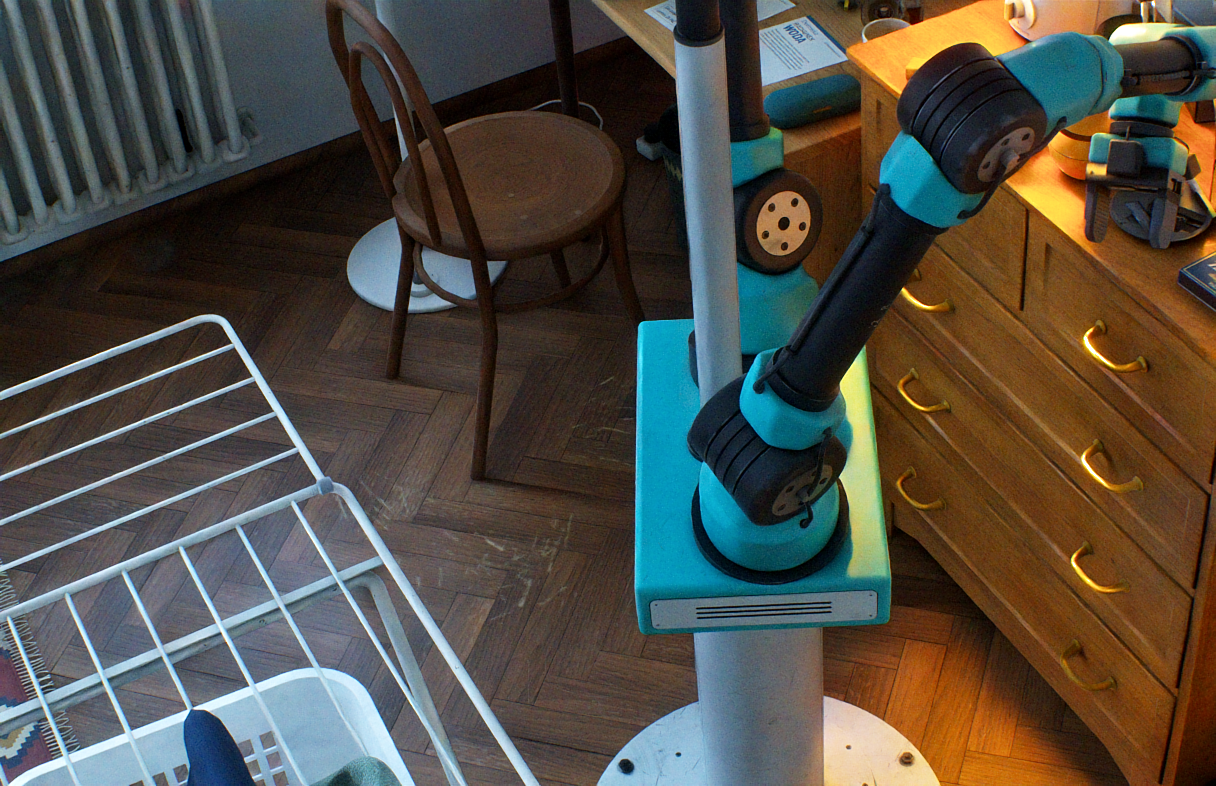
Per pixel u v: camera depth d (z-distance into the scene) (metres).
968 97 1.890
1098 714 3.049
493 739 3.276
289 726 3.081
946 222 1.967
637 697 3.316
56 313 4.186
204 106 4.122
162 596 3.568
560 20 3.853
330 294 4.153
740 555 2.328
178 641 2.274
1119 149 2.169
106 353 2.621
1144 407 2.629
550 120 3.730
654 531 2.427
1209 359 2.437
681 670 3.350
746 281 2.531
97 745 2.975
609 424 3.799
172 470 3.805
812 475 2.205
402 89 3.912
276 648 3.457
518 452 3.764
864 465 2.479
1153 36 2.165
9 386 4.025
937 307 3.010
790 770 2.829
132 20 4.027
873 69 2.938
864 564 2.360
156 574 3.608
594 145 3.663
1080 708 3.120
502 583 3.527
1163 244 2.180
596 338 3.983
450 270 4.129
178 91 4.247
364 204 4.371
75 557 3.655
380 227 4.276
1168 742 2.897
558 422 3.815
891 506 3.477
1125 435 2.695
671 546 2.407
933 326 3.081
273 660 3.437
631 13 3.424
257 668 3.427
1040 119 1.906
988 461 3.091
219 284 4.209
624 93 4.599
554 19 3.855
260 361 4.016
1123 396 2.664
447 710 3.328
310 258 4.248
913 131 1.939
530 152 3.665
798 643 2.670
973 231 2.875
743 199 2.480
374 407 3.889
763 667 2.677
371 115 3.583
